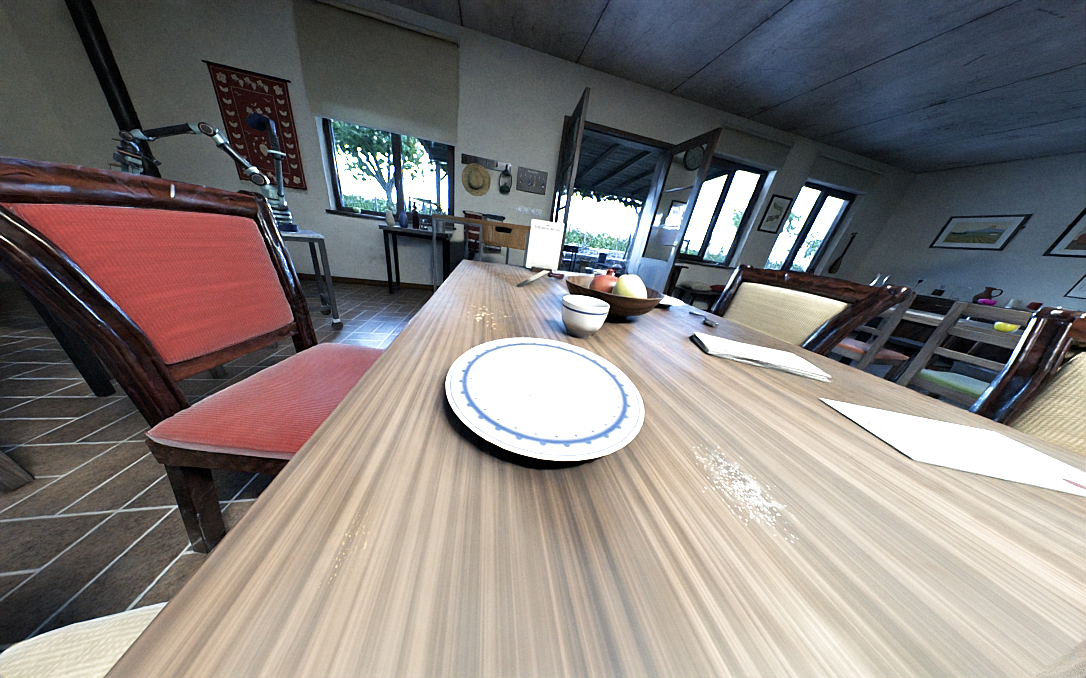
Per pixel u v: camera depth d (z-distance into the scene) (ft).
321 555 0.377
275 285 2.244
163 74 7.141
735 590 0.407
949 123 9.064
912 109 8.634
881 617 0.400
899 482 0.684
